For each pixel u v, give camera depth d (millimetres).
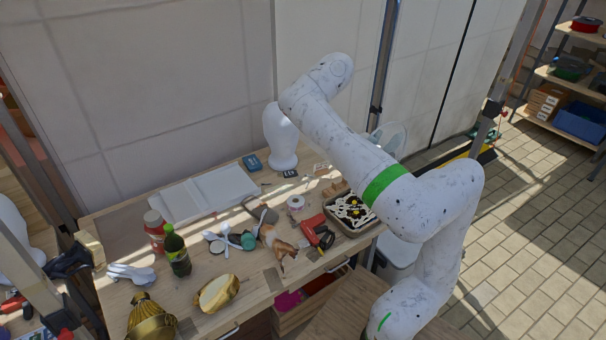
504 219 2365
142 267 1131
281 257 1092
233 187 1457
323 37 1614
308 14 1500
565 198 2518
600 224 2334
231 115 1555
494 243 2204
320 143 895
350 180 827
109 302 1073
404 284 1048
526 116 3132
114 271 1138
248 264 1182
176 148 1484
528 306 1886
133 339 908
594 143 2791
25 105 1091
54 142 1197
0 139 1703
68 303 773
